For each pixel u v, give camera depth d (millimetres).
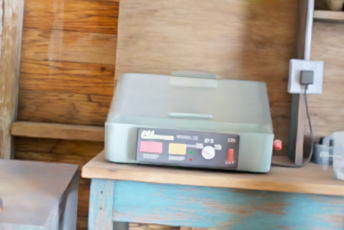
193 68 2658
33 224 2018
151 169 2120
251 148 2150
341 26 2631
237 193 2101
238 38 2647
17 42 2722
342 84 2641
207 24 2649
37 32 2780
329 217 2094
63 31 2776
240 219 2104
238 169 2157
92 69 2779
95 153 2793
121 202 2114
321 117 2649
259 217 2101
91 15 2770
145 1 2654
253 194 2099
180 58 2658
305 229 2098
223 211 2105
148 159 2134
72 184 2405
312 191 2057
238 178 2066
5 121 2709
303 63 2378
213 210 2105
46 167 2474
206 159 2128
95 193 2106
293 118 2560
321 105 2647
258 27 2643
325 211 2094
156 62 2662
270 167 2330
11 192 2236
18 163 2496
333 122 2648
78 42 2776
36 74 2787
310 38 2409
